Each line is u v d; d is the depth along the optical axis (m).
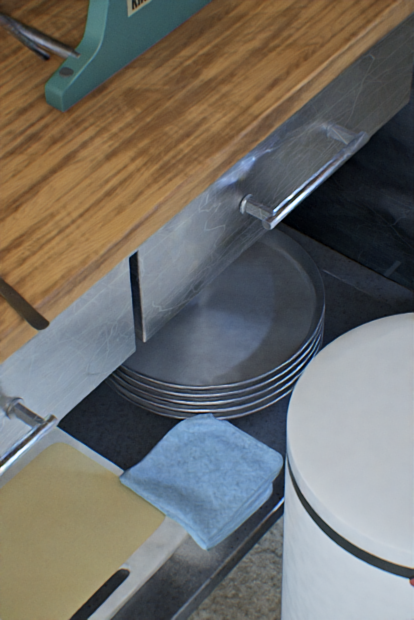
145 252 1.318
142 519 1.828
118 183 1.261
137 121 1.317
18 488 1.865
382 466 1.395
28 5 1.442
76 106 1.334
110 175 1.269
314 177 1.444
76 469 1.883
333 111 1.491
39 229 1.224
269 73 1.360
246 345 1.955
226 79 1.356
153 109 1.328
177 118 1.319
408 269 2.178
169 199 1.252
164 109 1.328
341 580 1.432
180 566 1.797
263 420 1.950
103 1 1.308
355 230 2.204
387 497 1.372
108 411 1.966
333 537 1.396
